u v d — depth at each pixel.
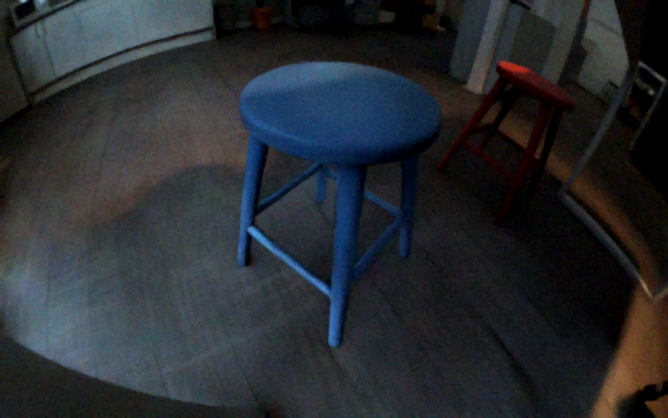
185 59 1.924
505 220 0.811
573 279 0.643
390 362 0.511
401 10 3.681
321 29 2.794
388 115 0.310
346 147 0.259
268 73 0.391
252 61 1.792
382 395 0.463
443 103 1.433
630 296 0.568
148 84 1.544
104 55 1.851
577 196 0.945
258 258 0.677
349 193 0.313
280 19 3.074
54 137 1.111
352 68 0.427
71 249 0.630
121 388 0.089
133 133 1.086
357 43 2.330
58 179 0.851
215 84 1.471
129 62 2.076
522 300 0.606
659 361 0.355
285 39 2.337
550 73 1.926
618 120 2.392
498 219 0.784
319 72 0.405
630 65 0.393
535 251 0.722
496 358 0.503
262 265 0.663
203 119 1.162
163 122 1.150
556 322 0.550
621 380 0.373
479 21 1.420
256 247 0.699
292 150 0.274
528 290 0.626
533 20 1.221
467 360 0.507
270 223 0.758
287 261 0.493
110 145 1.020
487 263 0.691
